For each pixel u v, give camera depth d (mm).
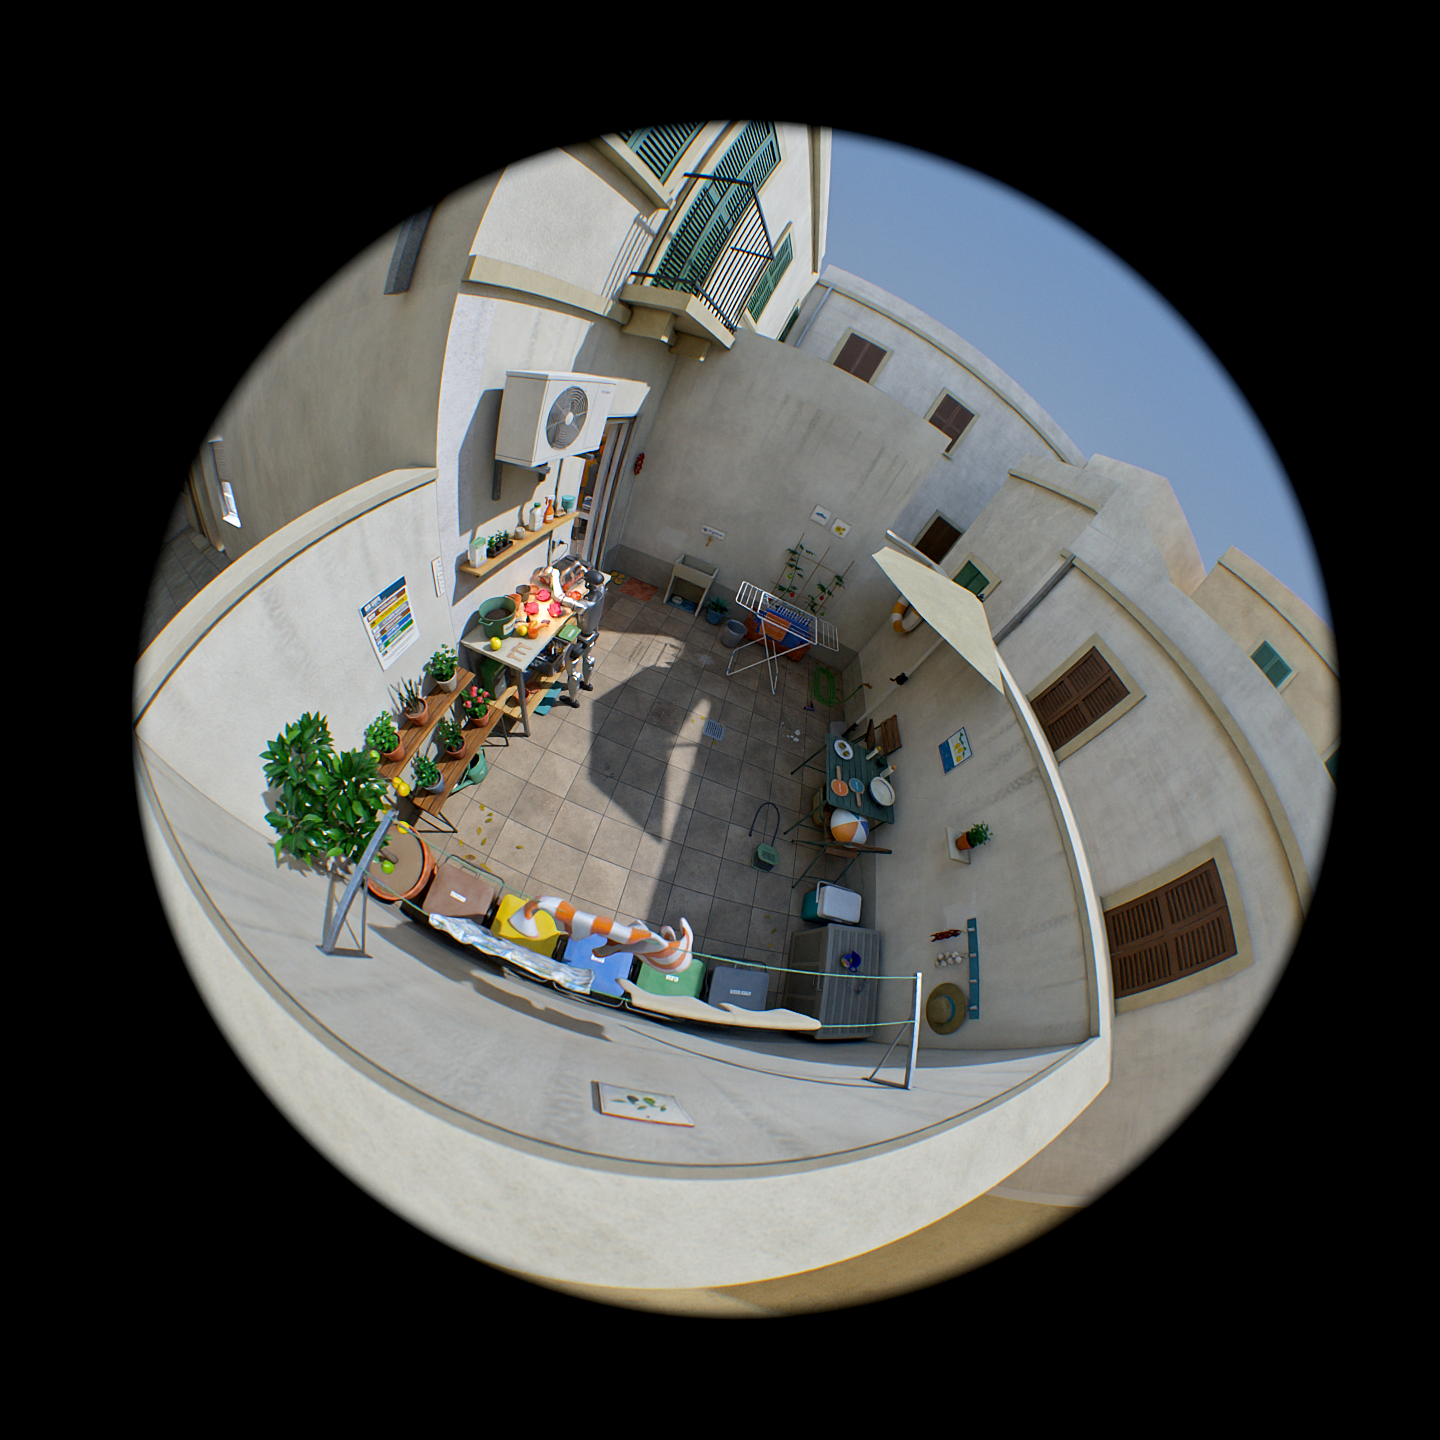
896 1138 339
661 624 4037
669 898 2305
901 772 2882
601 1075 574
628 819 2547
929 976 1612
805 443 2849
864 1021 1687
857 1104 572
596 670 3257
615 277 887
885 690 3666
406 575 1147
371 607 993
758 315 2898
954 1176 211
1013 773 1753
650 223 598
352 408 594
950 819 2126
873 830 2912
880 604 4078
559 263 558
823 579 4002
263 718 517
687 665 3794
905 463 2758
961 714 2412
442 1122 136
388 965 551
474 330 580
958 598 2334
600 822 2440
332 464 803
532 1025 771
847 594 4082
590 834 2353
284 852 601
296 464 692
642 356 1814
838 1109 544
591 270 727
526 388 959
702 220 749
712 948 2186
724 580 4259
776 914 2524
